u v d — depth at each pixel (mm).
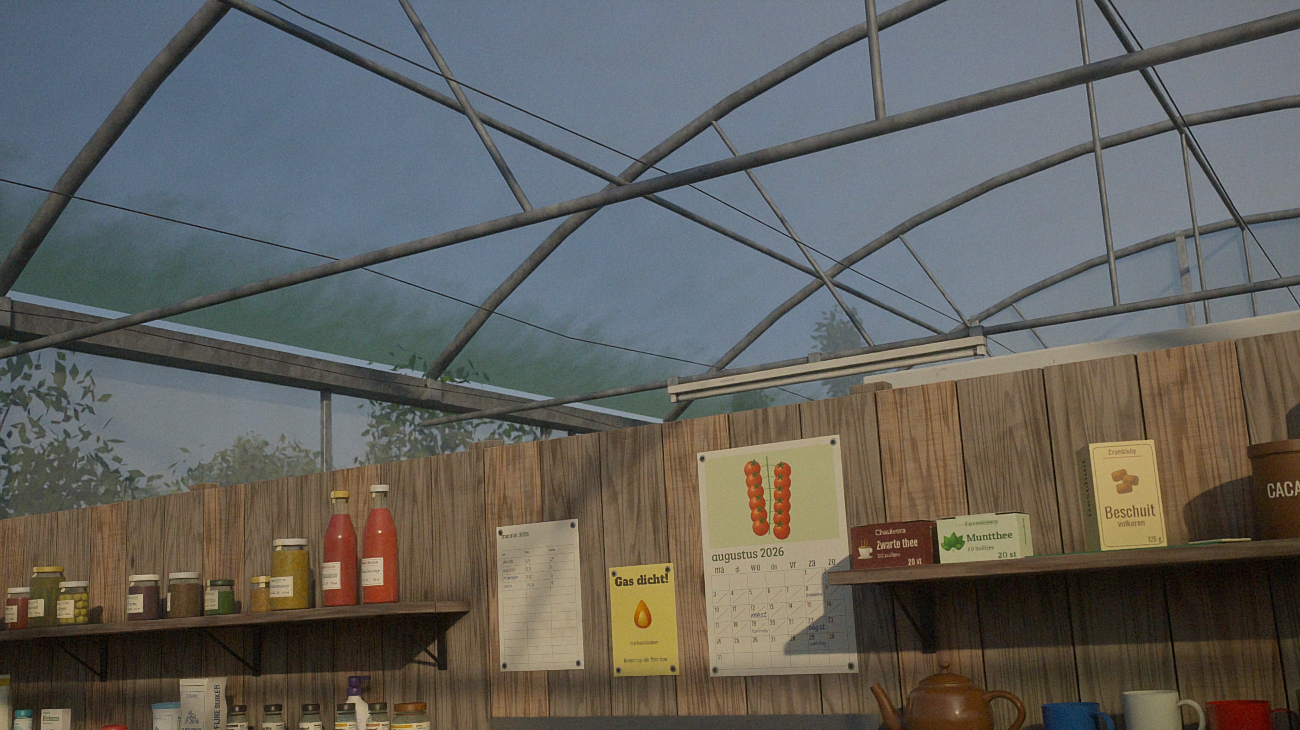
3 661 3558
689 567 2450
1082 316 4177
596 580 2558
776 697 2319
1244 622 1933
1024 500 2132
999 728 2103
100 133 3754
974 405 2198
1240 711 1784
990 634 2131
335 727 2684
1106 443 1927
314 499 3005
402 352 5467
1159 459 2028
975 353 4351
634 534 2526
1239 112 5896
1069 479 2098
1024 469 2139
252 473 18703
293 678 2963
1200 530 1983
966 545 2029
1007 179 6438
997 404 2178
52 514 3531
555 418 6431
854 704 2240
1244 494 1957
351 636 2885
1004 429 2165
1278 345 1960
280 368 4934
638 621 2491
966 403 2206
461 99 3033
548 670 2591
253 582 2916
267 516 3081
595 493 2588
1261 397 1963
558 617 2592
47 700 3432
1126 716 1878
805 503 2338
